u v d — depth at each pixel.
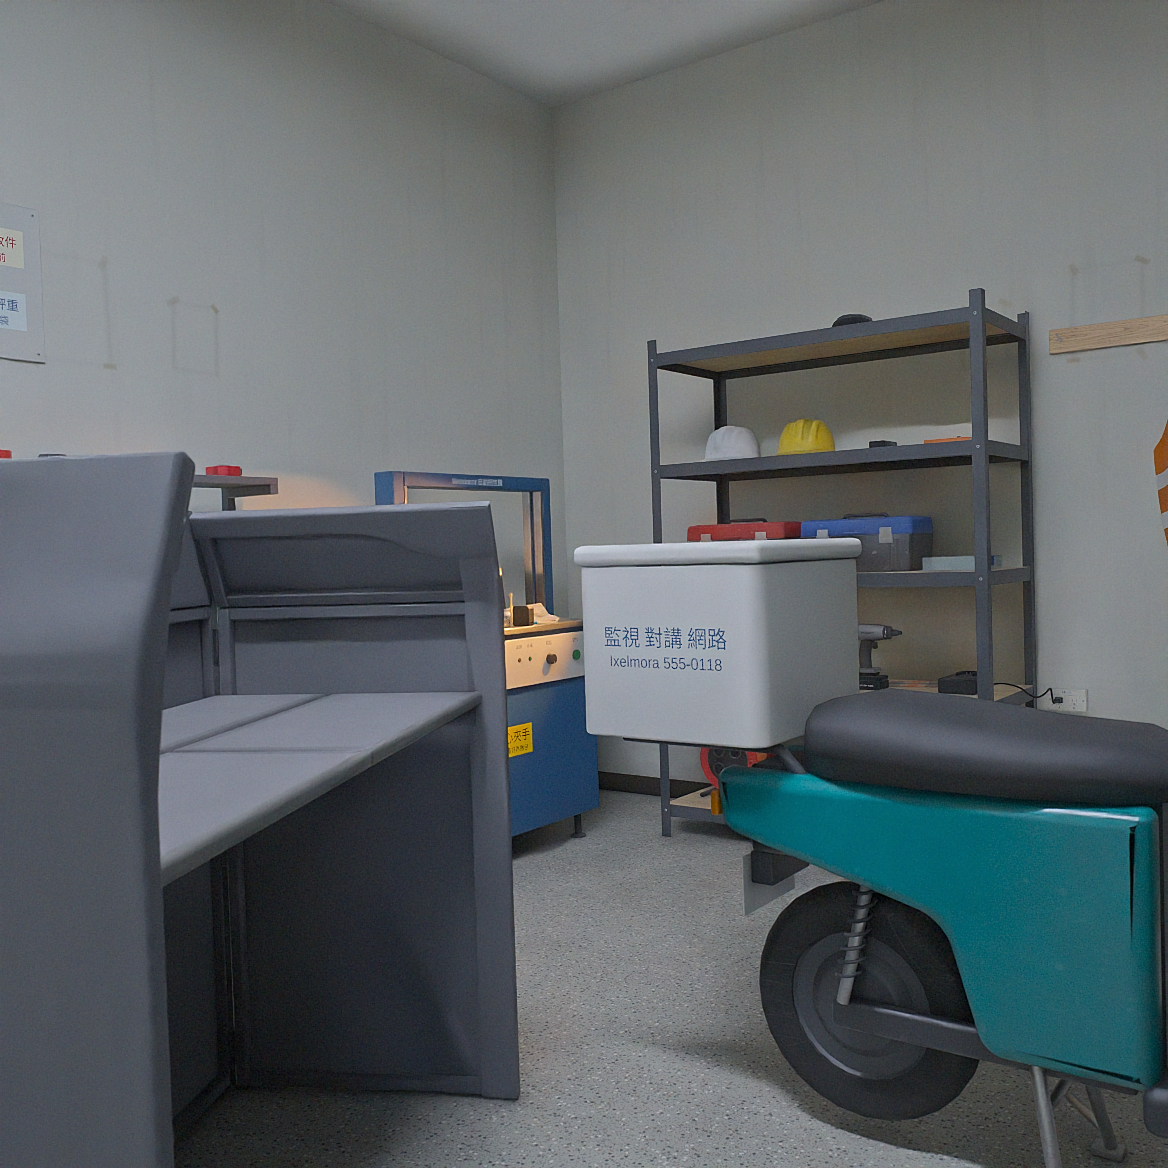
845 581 2.176
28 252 3.156
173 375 3.527
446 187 4.509
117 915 0.910
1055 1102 1.763
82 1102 0.921
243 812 1.198
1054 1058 1.698
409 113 4.349
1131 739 1.689
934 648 4.142
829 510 4.360
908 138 4.120
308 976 2.285
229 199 3.696
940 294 4.075
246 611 2.253
